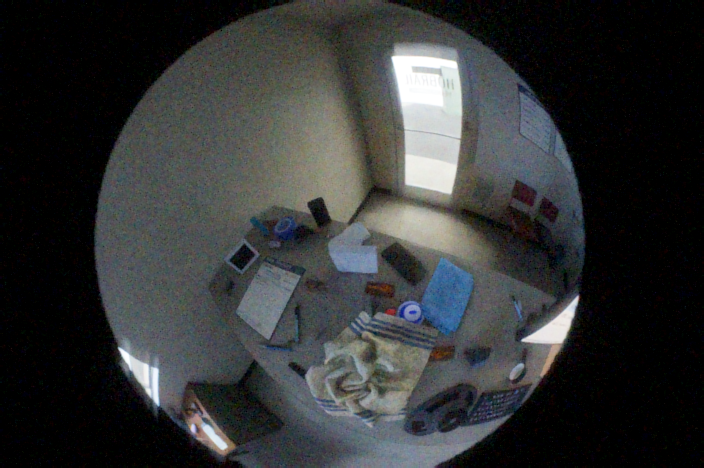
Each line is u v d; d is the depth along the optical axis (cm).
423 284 43.2
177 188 38.8
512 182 82.3
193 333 53.5
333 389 26.3
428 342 31.6
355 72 91.1
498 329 23.9
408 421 16.3
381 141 155.9
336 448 37.4
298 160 97.7
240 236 79.1
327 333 41.1
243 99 45.5
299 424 61.7
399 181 189.1
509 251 109.3
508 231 122.1
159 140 18.9
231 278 63.6
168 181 33.1
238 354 88.2
